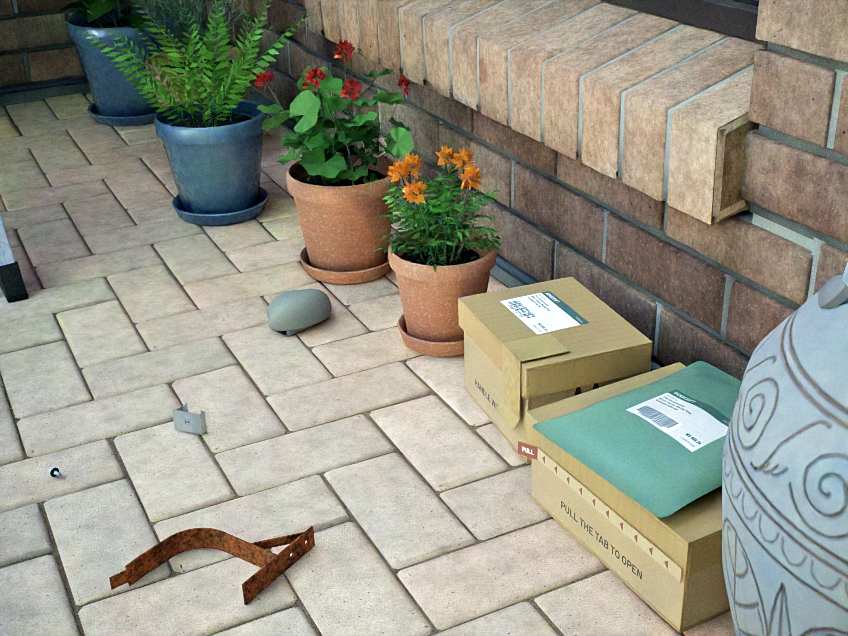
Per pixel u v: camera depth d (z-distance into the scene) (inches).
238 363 60.18
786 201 44.51
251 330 63.30
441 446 51.93
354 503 48.08
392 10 70.55
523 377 48.28
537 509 47.33
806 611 26.19
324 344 61.66
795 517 25.94
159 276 70.51
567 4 61.43
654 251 53.48
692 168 47.14
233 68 79.04
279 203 82.11
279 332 62.76
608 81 51.72
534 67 56.69
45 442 53.18
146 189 85.63
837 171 41.77
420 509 47.52
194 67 73.59
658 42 53.76
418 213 59.14
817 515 25.31
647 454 41.10
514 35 59.89
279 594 42.85
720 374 47.20
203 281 69.65
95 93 100.89
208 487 49.45
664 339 54.42
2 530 46.99
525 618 41.29
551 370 48.33
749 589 28.47
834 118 41.52
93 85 100.37
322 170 63.72
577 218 59.04
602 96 51.92
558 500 45.92
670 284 52.92
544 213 62.07
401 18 69.64
